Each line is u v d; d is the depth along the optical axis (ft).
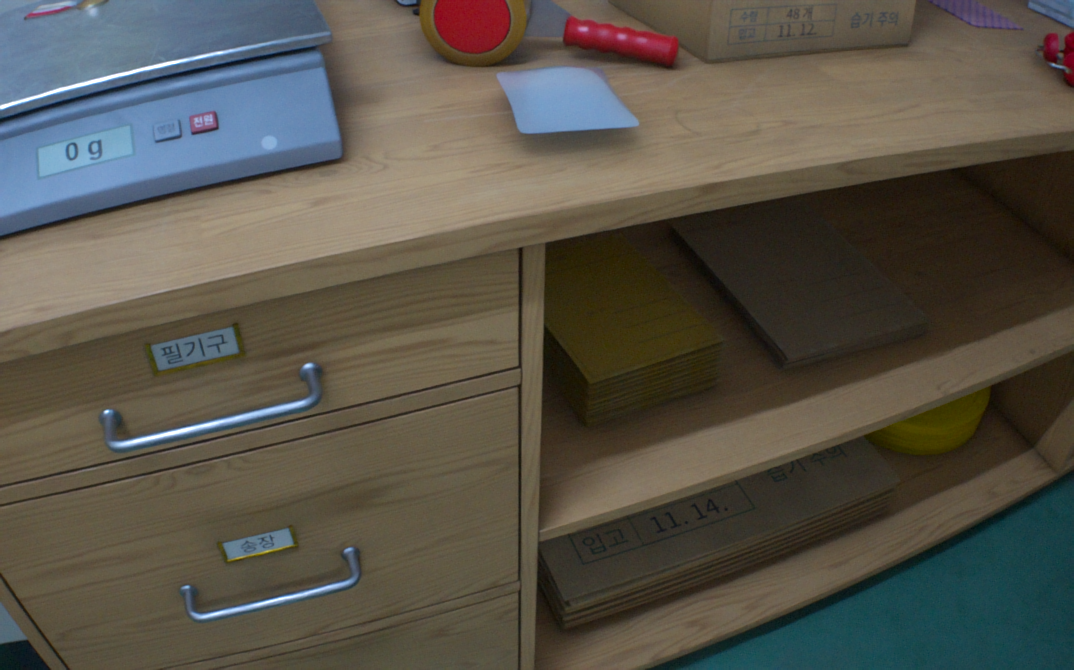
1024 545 4.559
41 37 2.393
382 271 1.974
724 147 2.310
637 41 2.693
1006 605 4.234
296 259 1.880
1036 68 3.081
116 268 1.862
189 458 2.161
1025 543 4.570
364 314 2.093
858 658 4.072
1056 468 4.616
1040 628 4.075
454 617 3.017
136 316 1.804
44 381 1.862
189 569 2.408
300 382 2.146
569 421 3.301
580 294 3.521
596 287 3.559
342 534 2.541
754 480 4.334
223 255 1.896
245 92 2.158
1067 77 2.942
